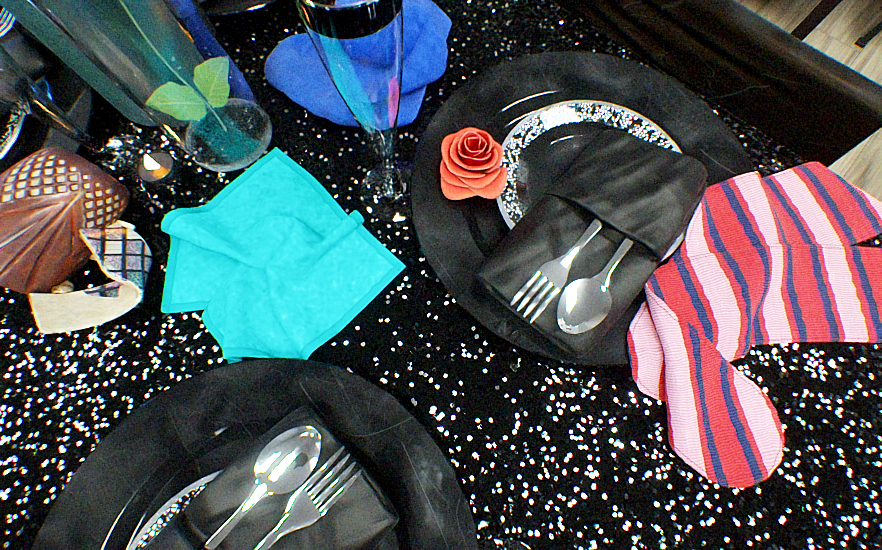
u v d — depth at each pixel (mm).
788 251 368
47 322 309
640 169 364
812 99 410
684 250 362
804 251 374
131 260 358
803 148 435
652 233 335
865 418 335
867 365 349
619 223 343
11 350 356
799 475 323
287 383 328
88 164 342
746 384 340
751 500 317
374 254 380
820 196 393
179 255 381
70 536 296
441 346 355
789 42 408
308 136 424
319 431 299
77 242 339
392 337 358
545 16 474
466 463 326
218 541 275
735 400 337
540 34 466
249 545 278
